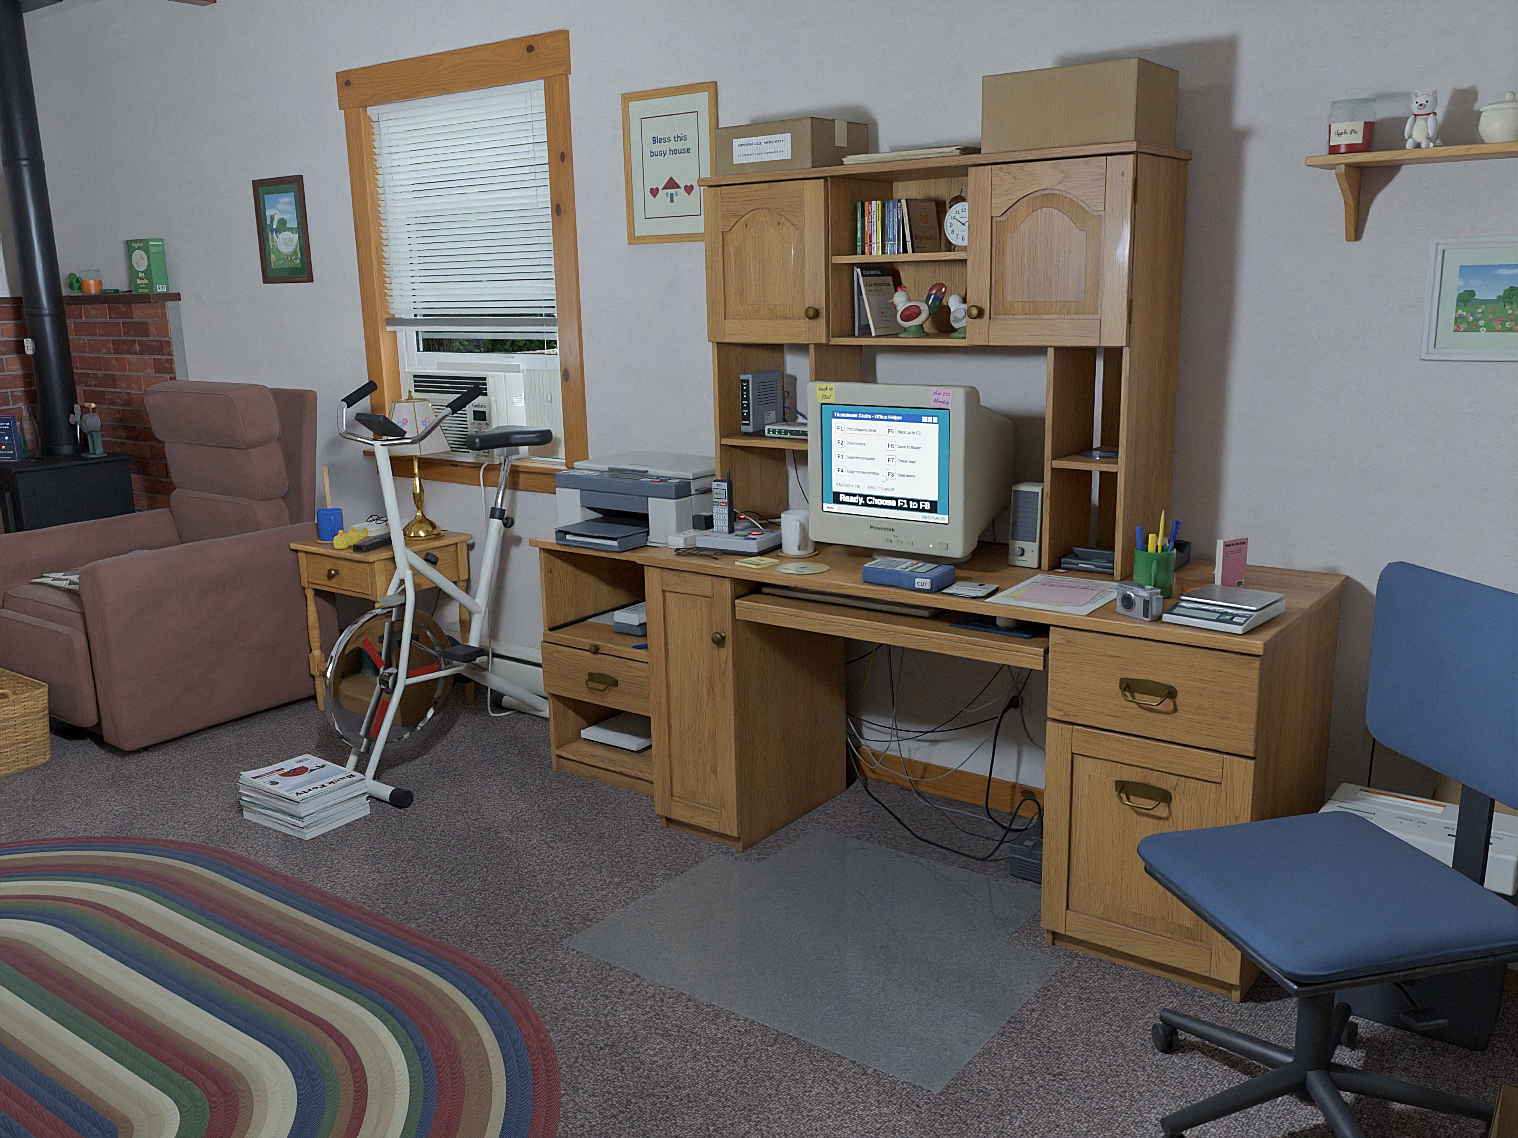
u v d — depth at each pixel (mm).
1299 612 2490
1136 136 2594
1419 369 2638
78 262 5775
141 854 3282
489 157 4136
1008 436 3069
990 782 3291
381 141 4426
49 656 3999
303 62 4568
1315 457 2792
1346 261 2680
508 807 3532
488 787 3676
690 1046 2409
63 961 2767
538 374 4235
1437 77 2519
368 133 4449
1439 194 2556
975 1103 2223
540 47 3861
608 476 3528
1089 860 2617
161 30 5046
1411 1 2520
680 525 3403
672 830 3358
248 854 3278
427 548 4172
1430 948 1831
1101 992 2555
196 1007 2573
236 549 4136
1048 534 2861
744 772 3187
